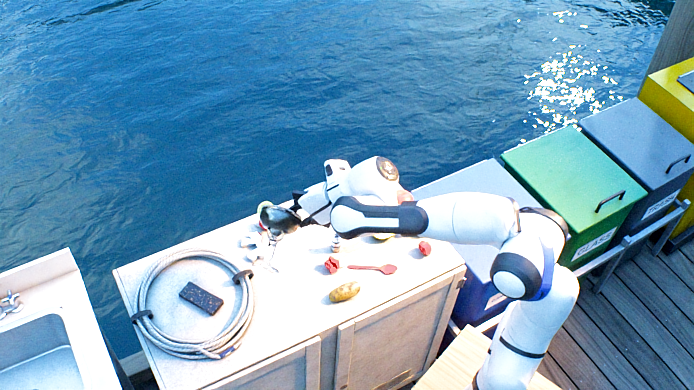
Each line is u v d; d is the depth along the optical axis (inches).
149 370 92.52
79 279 67.50
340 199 55.42
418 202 51.41
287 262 74.12
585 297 109.24
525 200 88.48
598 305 108.09
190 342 65.58
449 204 50.00
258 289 71.39
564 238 48.74
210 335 67.07
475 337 72.31
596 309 107.50
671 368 99.23
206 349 65.00
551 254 46.61
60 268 66.84
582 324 105.34
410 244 76.54
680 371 98.79
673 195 100.83
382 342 77.75
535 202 88.28
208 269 73.02
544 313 48.62
